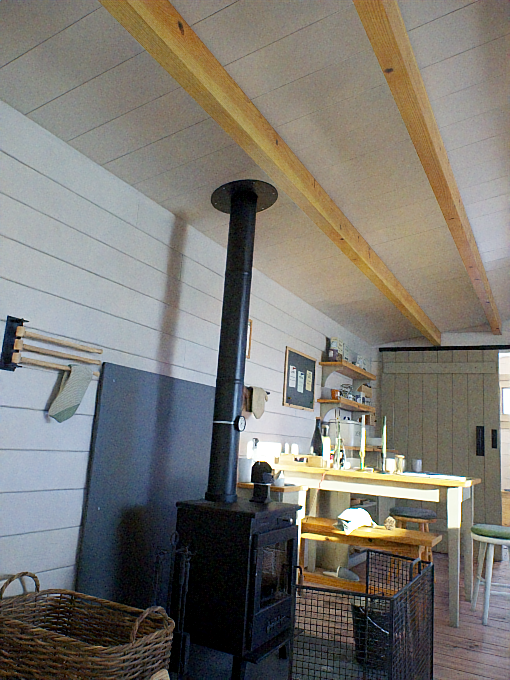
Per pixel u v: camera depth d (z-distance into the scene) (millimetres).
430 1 1583
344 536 3002
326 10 1586
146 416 2408
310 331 4211
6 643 1557
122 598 2238
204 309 2900
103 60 1702
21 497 1856
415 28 1675
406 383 5384
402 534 2891
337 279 3730
